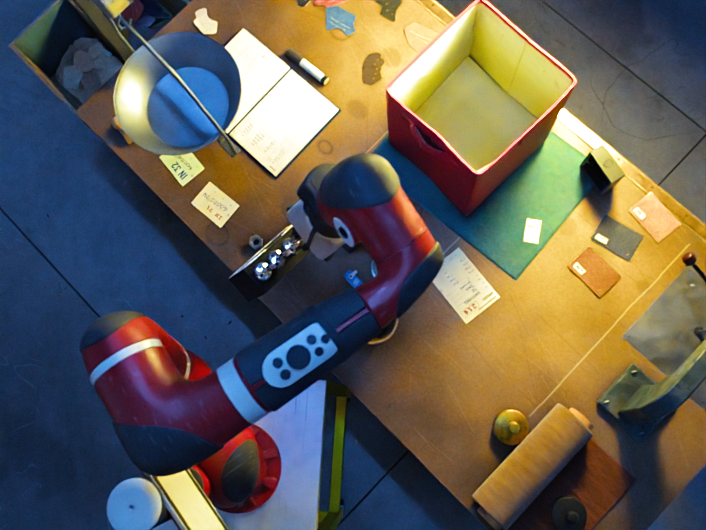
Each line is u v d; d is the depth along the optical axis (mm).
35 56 1979
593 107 2444
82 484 2339
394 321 1413
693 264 1219
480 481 1415
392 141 1531
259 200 1572
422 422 1448
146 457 815
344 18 1639
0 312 2482
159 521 968
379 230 838
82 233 2514
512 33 1312
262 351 834
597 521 1381
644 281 1465
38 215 2542
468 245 1512
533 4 2538
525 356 1456
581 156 1528
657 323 1446
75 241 2510
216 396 824
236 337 2392
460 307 1486
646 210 1492
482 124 1517
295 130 1589
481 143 1516
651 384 1409
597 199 1507
